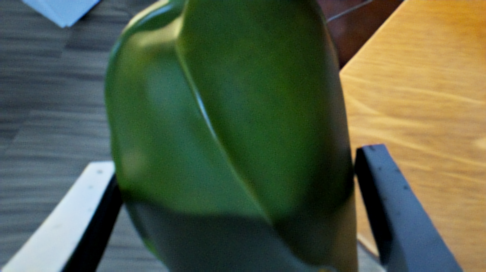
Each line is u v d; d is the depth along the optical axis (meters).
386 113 0.455
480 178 0.414
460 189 0.408
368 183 0.110
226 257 0.089
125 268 0.971
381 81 0.479
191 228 0.087
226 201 0.084
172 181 0.083
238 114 0.081
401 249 0.089
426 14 0.540
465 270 0.365
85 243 0.086
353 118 0.452
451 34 0.521
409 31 0.523
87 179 0.100
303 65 0.090
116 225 1.027
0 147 1.149
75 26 1.407
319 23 0.102
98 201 0.094
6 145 1.152
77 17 1.363
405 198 0.104
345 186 0.103
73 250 0.082
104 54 1.339
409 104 0.462
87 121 1.197
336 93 0.102
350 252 0.114
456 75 0.485
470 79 0.482
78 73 1.295
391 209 0.100
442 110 0.458
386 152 0.121
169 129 0.080
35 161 1.124
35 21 1.419
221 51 0.082
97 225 0.090
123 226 1.026
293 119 0.086
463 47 0.509
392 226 0.095
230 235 0.087
